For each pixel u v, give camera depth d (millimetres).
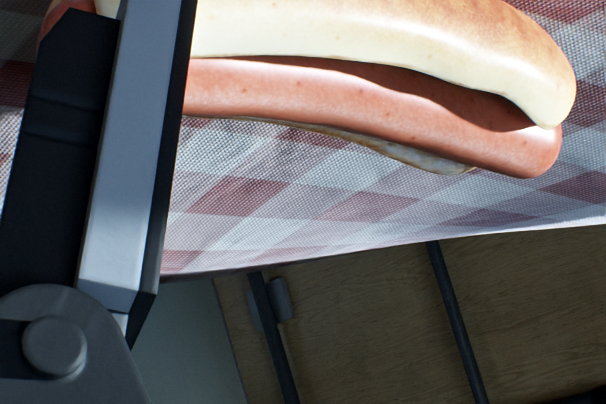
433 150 300
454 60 277
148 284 113
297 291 2277
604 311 1776
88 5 245
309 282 2248
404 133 291
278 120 279
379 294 2116
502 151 304
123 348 108
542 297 1856
